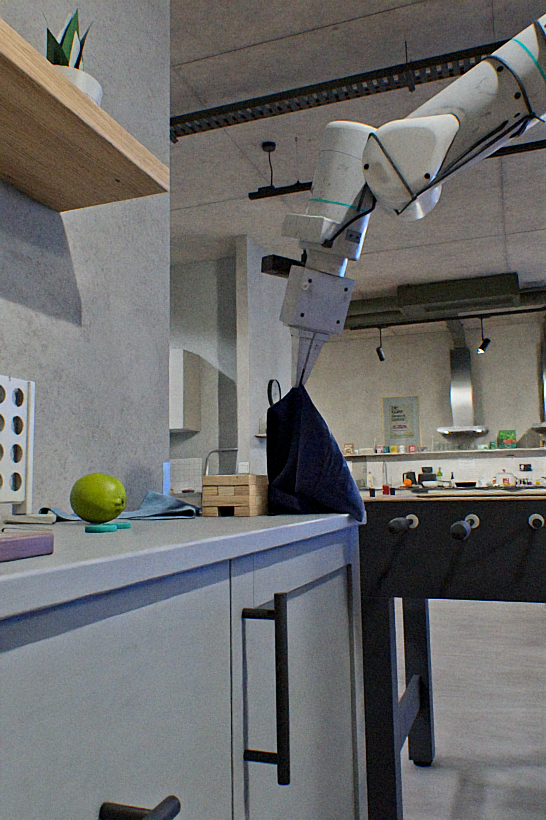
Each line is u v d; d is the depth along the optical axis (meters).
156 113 1.520
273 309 5.971
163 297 1.499
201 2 2.850
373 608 1.694
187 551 0.513
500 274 6.636
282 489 1.118
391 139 0.846
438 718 2.700
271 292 5.948
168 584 0.507
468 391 8.617
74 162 0.979
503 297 6.647
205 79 3.387
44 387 1.101
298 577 0.799
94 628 0.417
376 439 9.204
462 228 5.427
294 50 3.175
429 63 3.087
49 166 0.989
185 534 0.605
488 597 1.604
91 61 1.286
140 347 1.393
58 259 1.155
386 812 1.630
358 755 1.017
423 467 8.889
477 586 1.615
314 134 3.936
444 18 2.976
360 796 1.013
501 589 1.596
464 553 1.633
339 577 1.005
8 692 0.346
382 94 3.546
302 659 0.819
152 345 1.441
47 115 0.855
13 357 1.036
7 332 1.027
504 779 2.133
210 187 4.600
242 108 3.404
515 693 3.002
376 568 1.703
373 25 3.013
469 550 1.630
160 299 1.486
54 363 1.128
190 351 6.033
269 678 0.712
